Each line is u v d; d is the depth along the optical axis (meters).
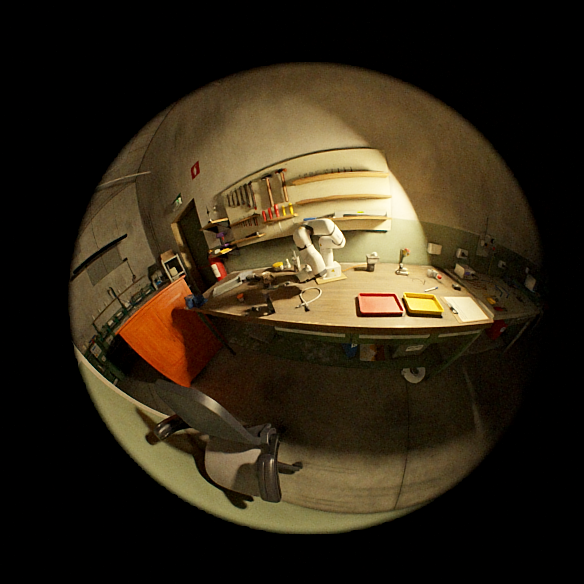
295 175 0.702
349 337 0.598
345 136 0.429
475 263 0.595
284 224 0.982
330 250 0.783
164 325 0.810
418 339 0.493
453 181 0.326
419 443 0.346
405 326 0.440
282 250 1.173
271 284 0.953
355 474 0.311
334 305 0.636
